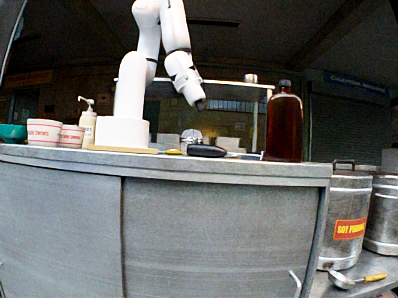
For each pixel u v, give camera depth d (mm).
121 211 473
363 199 578
